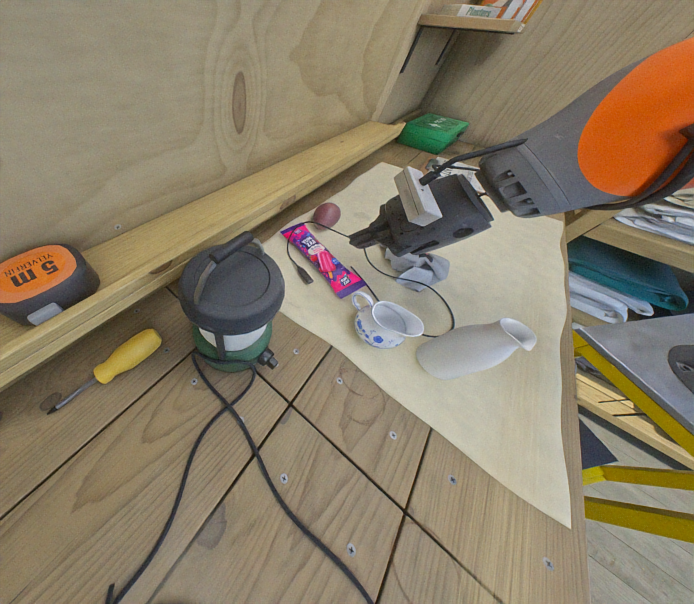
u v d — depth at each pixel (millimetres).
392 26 480
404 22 506
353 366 339
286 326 377
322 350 353
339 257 492
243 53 273
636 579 739
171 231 302
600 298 812
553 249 551
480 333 270
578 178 212
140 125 237
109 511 230
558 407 316
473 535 232
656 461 951
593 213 670
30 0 147
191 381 313
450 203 294
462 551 224
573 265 819
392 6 439
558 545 231
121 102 213
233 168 377
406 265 462
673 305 726
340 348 356
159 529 223
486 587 212
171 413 288
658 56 188
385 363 344
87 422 277
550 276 488
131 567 207
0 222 200
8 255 218
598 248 850
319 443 275
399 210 349
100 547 214
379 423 293
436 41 758
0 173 182
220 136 320
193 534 223
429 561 219
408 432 288
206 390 307
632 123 184
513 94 886
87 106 197
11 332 200
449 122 969
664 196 192
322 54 374
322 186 698
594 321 838
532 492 256
